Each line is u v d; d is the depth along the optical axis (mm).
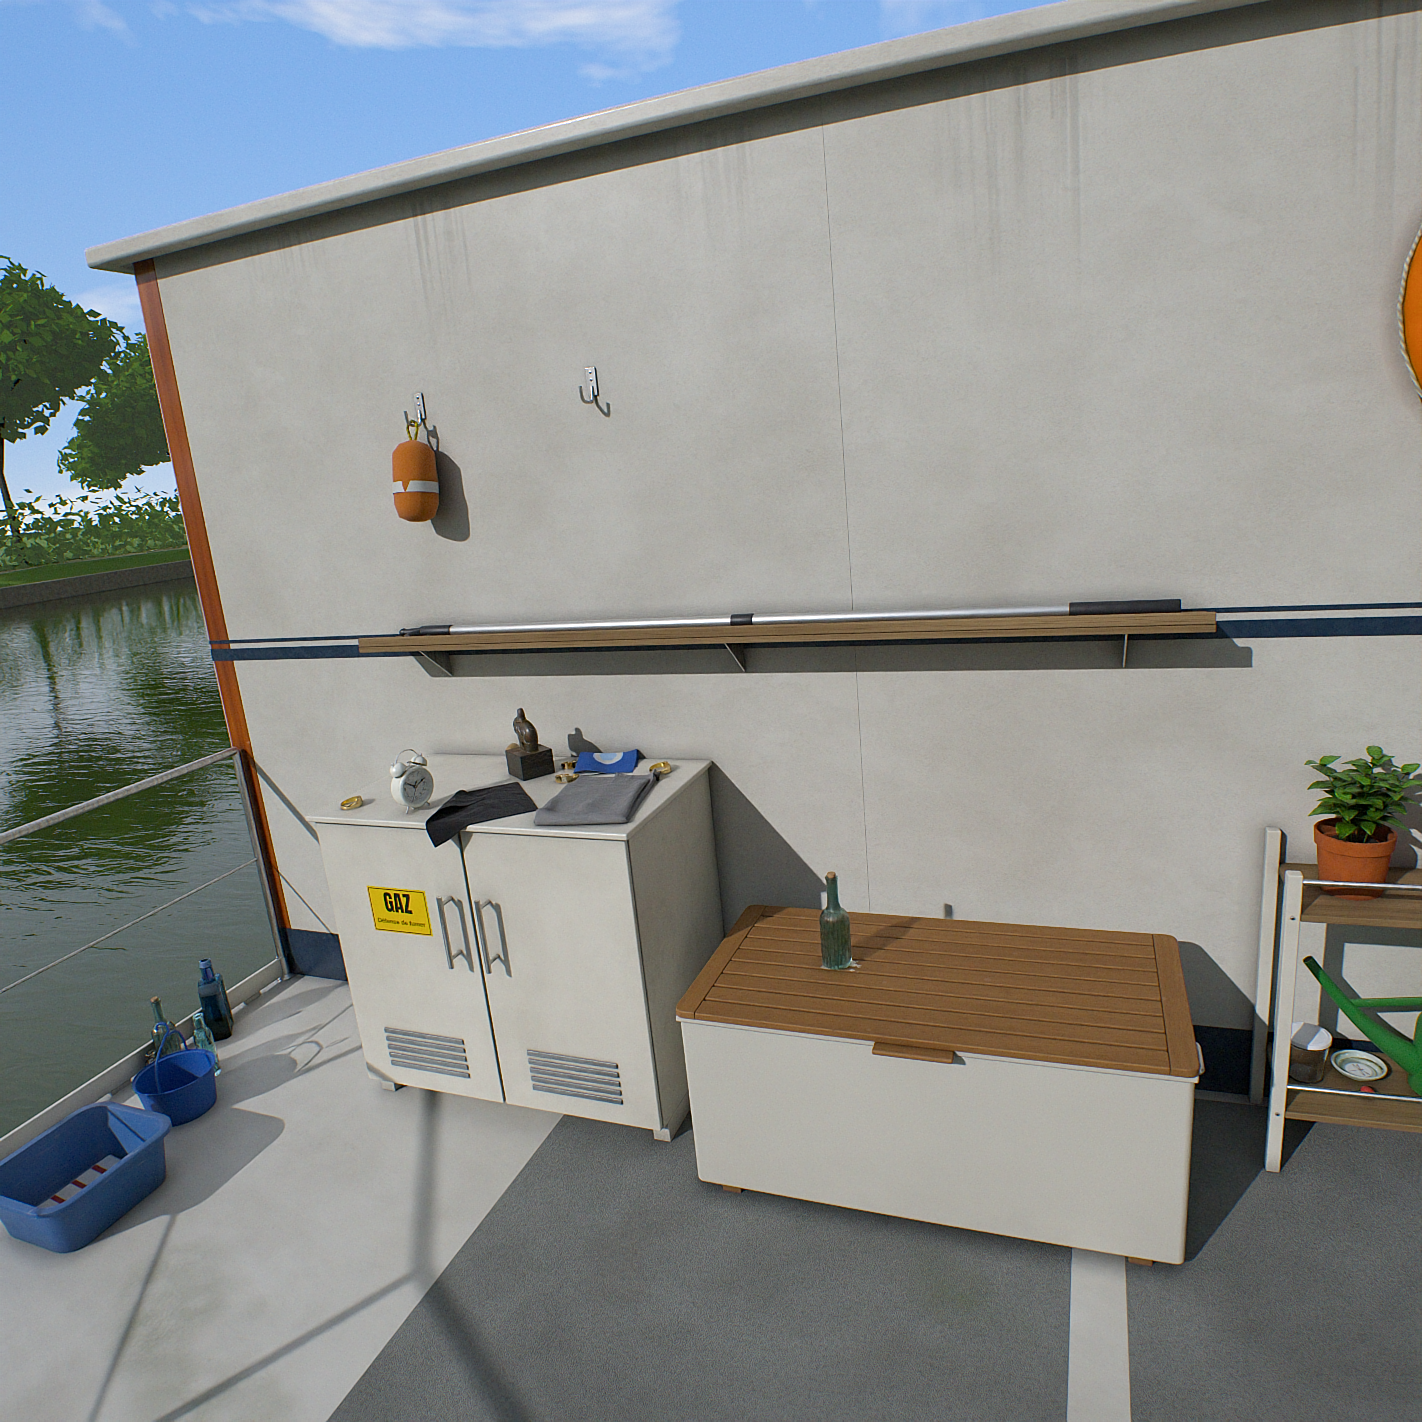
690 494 2117
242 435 2505
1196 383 1725
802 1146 1801
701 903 2232
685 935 2142
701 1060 1831
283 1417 1488
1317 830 1730
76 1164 2099
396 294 2241
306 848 2810
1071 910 2059
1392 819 1669
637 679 2281
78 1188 2036
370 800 2194
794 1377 1489
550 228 2070
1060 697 1953
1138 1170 1577
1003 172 1744
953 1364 1484
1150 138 1650
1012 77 1699
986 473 1892
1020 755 2012
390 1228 1881
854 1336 1552
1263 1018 1943
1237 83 1585
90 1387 1561
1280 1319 1495
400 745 2584
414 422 2262
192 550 2669
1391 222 1561
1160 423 1762
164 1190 2037
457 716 2493
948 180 1779
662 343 2051
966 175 1767
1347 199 1574
